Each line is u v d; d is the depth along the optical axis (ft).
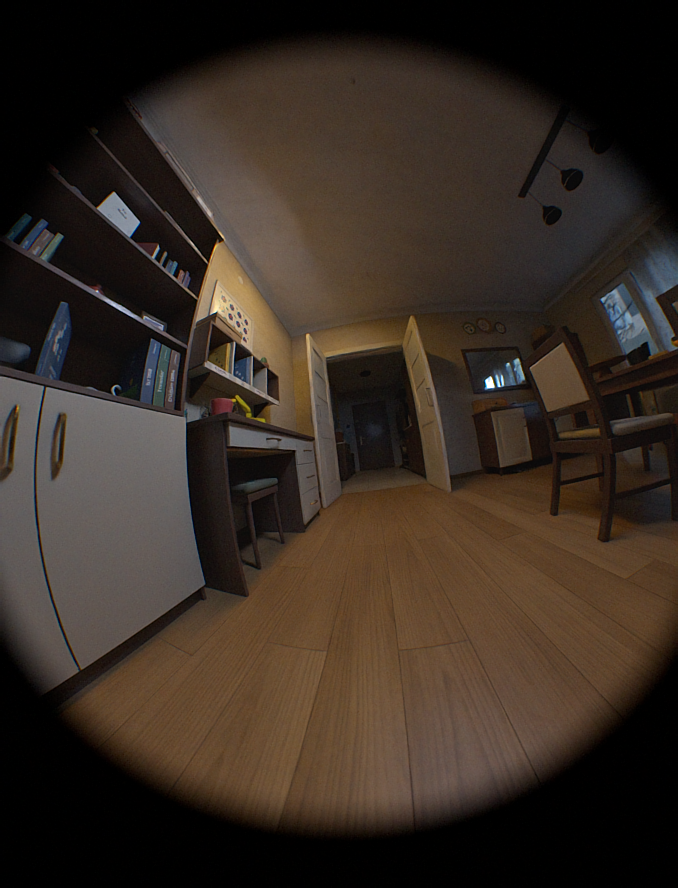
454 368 8.066
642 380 1.301
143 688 0.483
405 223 4.224
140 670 0.601
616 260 2.665
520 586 1.282
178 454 1.835
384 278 6.619
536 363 2.358
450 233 4.405
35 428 0.509
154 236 1.510
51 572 0.432
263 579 2.264
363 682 0.810
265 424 2.979
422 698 0.623
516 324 7.685
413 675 0.801
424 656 0.935
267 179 2.643
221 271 3.924
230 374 3.451
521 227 3.543
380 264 5.910
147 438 1.460
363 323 9.046
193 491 2.113
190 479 2.141
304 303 7.632
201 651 0.967
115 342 1.462
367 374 16.139
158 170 0.989
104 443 1.022
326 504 6.216
